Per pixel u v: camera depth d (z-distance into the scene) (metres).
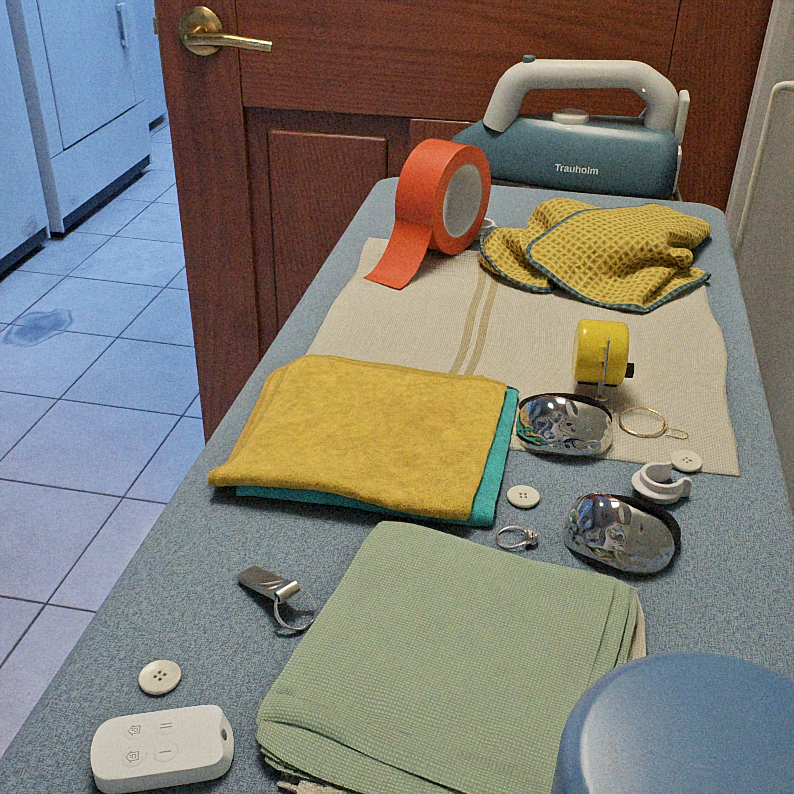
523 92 1.059
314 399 0.648
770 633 0.497
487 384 0.667
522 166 1.077
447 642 0.469
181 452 2.102
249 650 0.480
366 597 0.495
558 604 0.493
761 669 0.192
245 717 0.446
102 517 1.912
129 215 3.245
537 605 0.492
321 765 0.414
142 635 0.487
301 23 1.281
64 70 2.909
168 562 0.533
